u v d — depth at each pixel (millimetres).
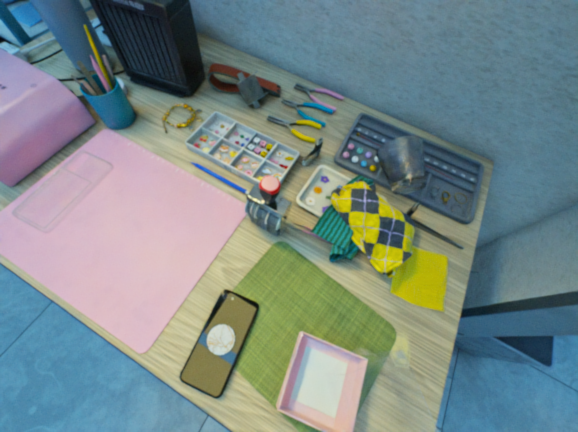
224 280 432
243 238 467
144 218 469
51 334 1031
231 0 615
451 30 456
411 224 462
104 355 1013
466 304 755
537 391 1067
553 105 466
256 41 667
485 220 745
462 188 542
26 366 979
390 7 474
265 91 621
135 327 390
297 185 526
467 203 531
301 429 350
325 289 435
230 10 636
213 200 495
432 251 483
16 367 976
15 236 438
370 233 437
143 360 374
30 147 470
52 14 494
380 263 433
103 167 510
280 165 535
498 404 1036
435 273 463
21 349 1002
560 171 545
